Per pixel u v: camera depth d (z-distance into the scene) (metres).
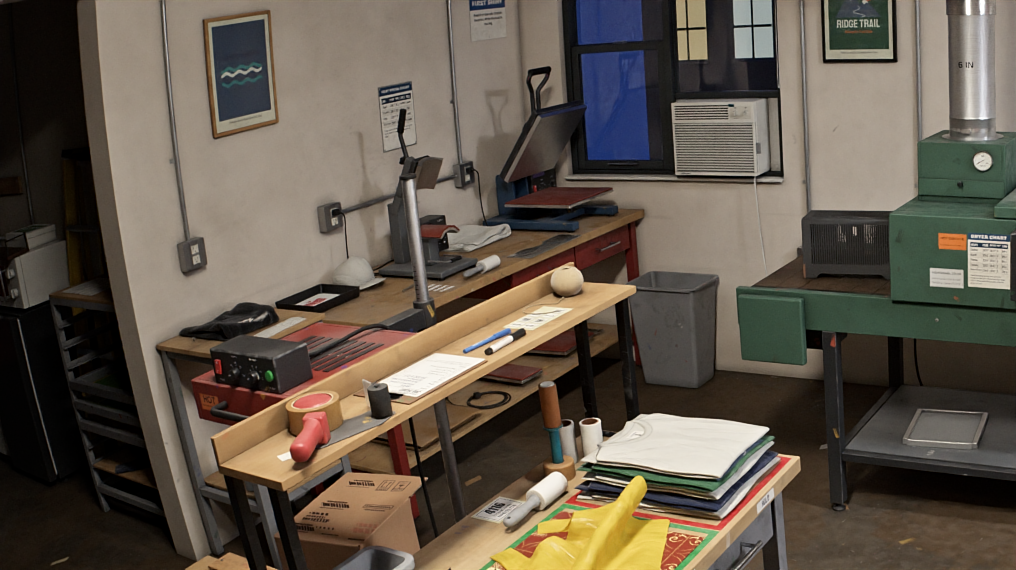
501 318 2.348
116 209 2.995
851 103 4.696
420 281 2.670
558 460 2.466
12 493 3.874
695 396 5.013
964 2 3.454
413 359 2.076
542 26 5.063
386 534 3.194
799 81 4.739
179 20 3.134
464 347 2.159
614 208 5.044
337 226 4.037
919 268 3.483
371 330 2.512
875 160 4.746
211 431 3.503
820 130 4.782
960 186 3.561
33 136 4.033
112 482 3.802
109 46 2.853
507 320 2.332
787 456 2.588
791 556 3.597
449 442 2.827
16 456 4.007
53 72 3.835
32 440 3.871
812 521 3.832
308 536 3.067
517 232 4.822
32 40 3.844
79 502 3.836
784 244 5.018
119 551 3.459
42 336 3.847
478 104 4.892
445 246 4.390
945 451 3.808
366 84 4.145
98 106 2.888
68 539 3.512
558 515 2.296
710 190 5.052
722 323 5.260
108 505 3.779
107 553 3.435
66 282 3.980
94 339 4.154
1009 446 3.832
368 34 4.106
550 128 4.768
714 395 5.020
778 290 3.697
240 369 2.116
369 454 3.917
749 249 5.084
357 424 1.758
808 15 4.626
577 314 2.358
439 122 4.638
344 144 4.070
